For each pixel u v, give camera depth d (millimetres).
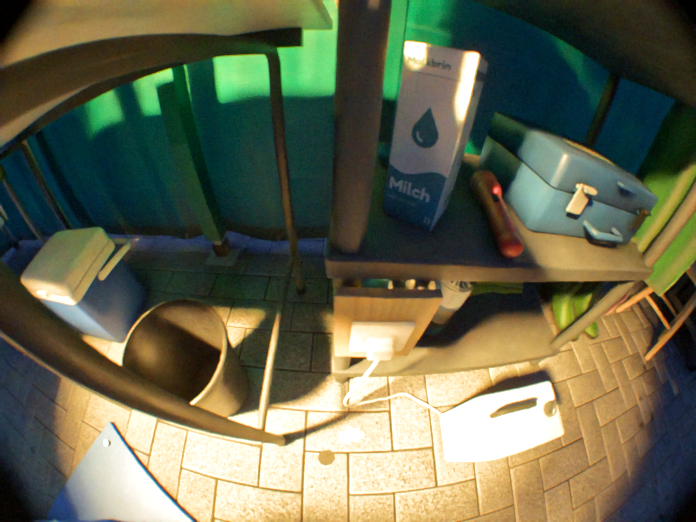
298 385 598
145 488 308
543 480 382
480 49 453
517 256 265
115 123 502
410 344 367
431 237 277
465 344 579
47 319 51
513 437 318
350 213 212
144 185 709
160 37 86
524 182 303
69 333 63
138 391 102
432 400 582
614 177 219
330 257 246
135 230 878
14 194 450
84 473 255
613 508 229
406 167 251
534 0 169
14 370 335
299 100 571
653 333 676
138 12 71
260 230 902
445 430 479
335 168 189
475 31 419
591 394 538
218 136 639
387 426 534
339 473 445
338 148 174
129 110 496
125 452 355
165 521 264
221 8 125
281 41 302
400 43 458
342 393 592
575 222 285
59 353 54
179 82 437
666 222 254
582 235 304
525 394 375
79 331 554
